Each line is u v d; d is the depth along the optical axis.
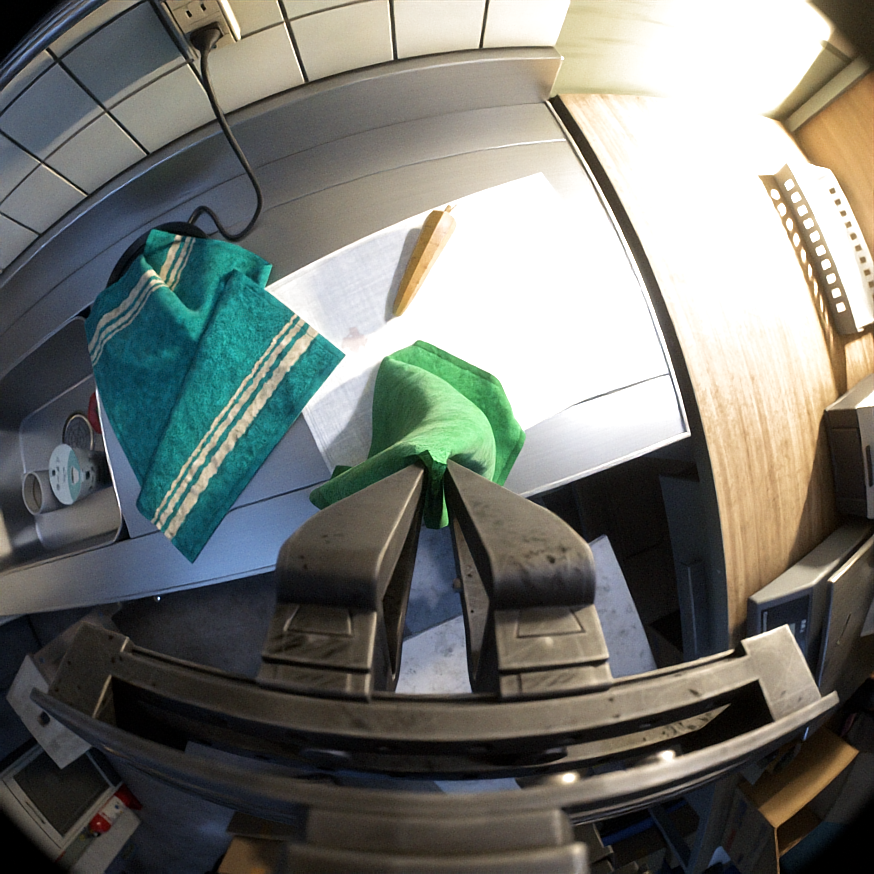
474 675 0.094
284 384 0.401
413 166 0.412
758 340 0.417
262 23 0.212
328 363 0.402
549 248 0.410
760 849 0.261
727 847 0.376
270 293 0.405
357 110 0.370
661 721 0.053
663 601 0.982
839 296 0.389
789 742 0.377
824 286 0.416
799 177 0.417
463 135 0.414
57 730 0.562
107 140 0.256
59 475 0.464
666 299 0.415
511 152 0.414
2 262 0.296
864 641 0.308
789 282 0.420
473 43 0.311
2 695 0.752
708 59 0.315
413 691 0.542
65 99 0.166
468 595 0.105
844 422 0.372
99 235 0.372
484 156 0.414
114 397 0.400
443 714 0.054
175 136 0.311
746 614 0.415
